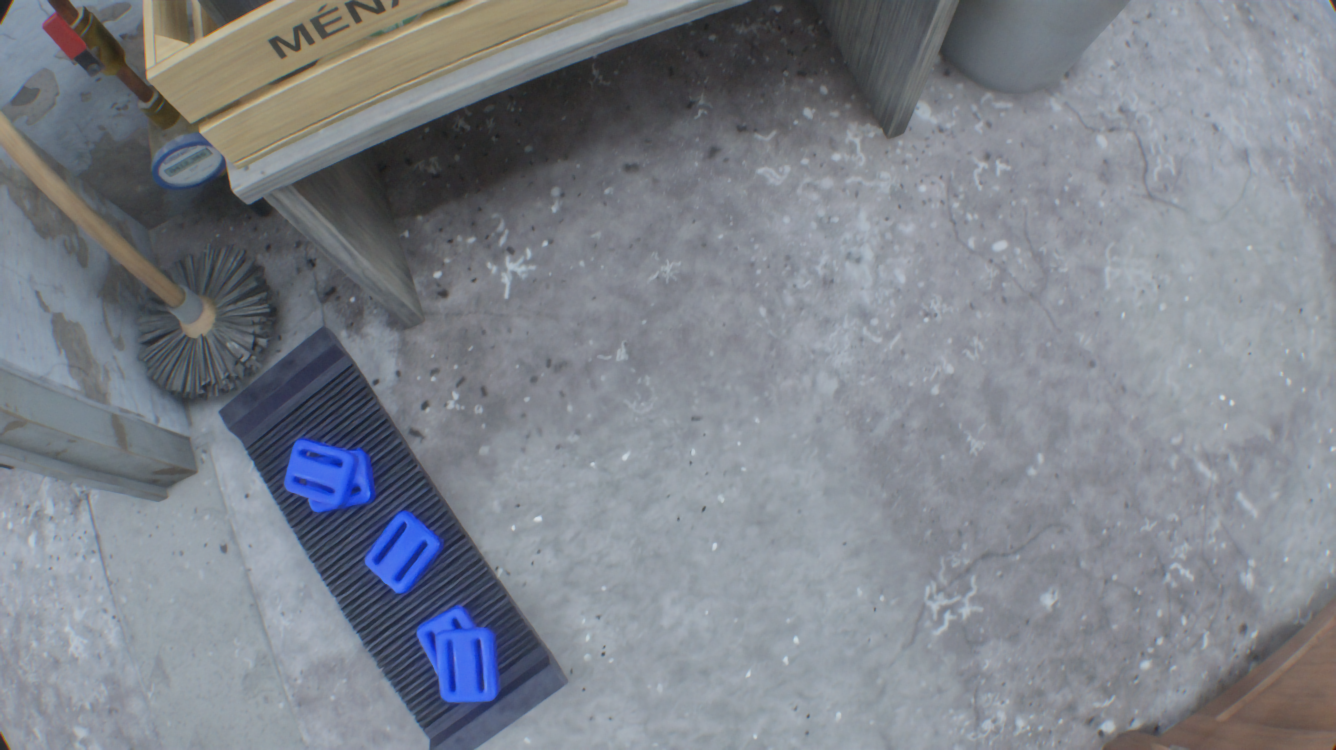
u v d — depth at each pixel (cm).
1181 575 100.9
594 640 101.9
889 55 101.1
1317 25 118.1
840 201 111.7
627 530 104.4
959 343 107.7
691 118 114.5
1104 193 111.3
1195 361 106.4
